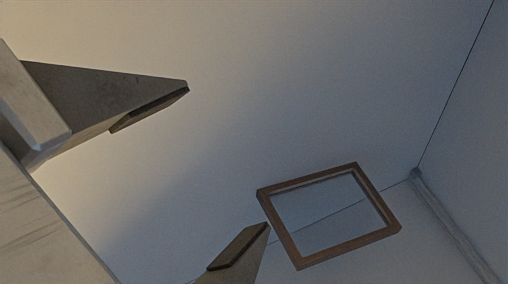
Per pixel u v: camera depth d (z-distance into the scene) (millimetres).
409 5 455
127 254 633
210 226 677
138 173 488
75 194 470
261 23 388
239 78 433
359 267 821
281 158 600
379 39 479
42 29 306
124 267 663
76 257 92
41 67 96
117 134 423
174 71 389
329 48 455
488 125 618
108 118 109
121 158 455
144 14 331
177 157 495
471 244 804
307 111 533
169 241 658
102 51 341
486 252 769
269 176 627
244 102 467
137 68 369
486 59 565
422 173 855
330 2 403
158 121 433
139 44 350
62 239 90
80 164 435
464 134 677
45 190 444
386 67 530
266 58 427
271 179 637
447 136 722
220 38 381
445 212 834
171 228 627
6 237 82
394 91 585
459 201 776
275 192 655
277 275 826
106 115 109
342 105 557
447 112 693
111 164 455
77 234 94
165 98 131
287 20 398
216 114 463
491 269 779
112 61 352
